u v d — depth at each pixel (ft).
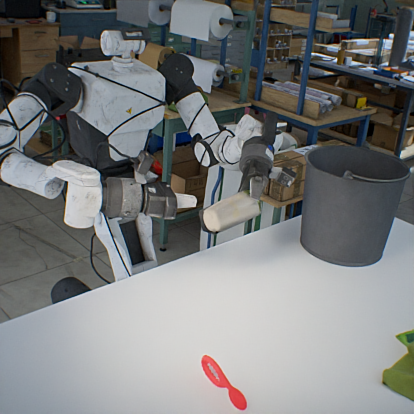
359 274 5.126
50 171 3.972
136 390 3.583
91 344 3.946
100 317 4.232
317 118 9.936
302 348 4.101
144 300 4.478
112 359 3.825
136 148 5.649
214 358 3.922
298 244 5.553
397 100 19.951
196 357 3.915
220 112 10.296
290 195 8.111
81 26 19.680
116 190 3.986
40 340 3.940
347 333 4.309
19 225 10.973
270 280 4.906
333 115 10.298
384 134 15.555
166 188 4.236
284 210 9.462
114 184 4.004
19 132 4.317
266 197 8.124
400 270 5.256
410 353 4.054
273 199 8.080
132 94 5.261
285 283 4.882
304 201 5.360
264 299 4.633
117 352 3.894
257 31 25.449
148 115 5.509
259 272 5.012
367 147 5.645
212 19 9.975
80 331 4.065
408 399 3.715
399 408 3.633
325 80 19.994
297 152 8.534
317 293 4.781
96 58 5.581
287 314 4.469
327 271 5.127
